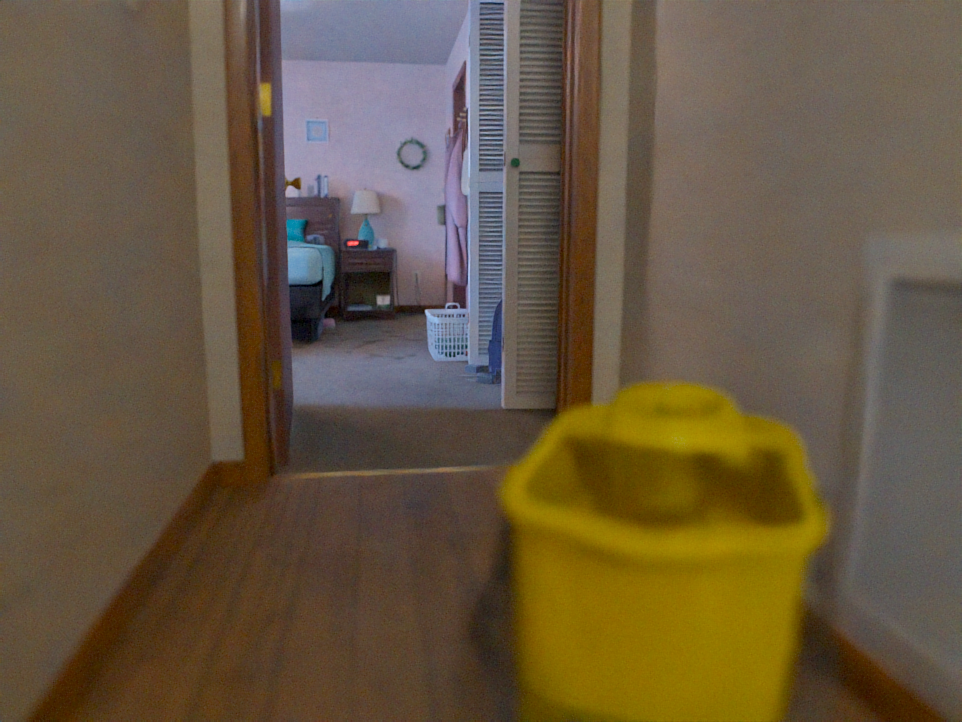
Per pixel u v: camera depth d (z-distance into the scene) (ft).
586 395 6.830
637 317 6.376
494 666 3.688
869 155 3.295
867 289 3.325
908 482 3.041
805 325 3.854
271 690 3.460
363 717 3.268
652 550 1.979
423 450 7.622
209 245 6.095
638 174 6.260
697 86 5.062
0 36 2.748
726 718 2.161
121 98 4.165
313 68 21.498
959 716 2.790
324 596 4.423
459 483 6.570
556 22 8.827
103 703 3.316
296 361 13.383
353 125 21.969
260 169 6.242
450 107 21.026
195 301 5.906
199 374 5.994
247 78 5.901
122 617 3.902
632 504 3.589
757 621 2.085
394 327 18.949
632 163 6.397
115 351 4.036
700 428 2.885
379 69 21.807
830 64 3.555
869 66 3.265
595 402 6.899
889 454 3.160
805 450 3.875
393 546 5.180
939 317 2.851
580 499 3.519
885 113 3.175
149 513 4.567
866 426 3.293
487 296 12.557
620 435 2.999
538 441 7.991
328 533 5.404
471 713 3.305
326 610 4.251
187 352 5.621
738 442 2.896
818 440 3.756
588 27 6.259
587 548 2.154
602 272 6.691
